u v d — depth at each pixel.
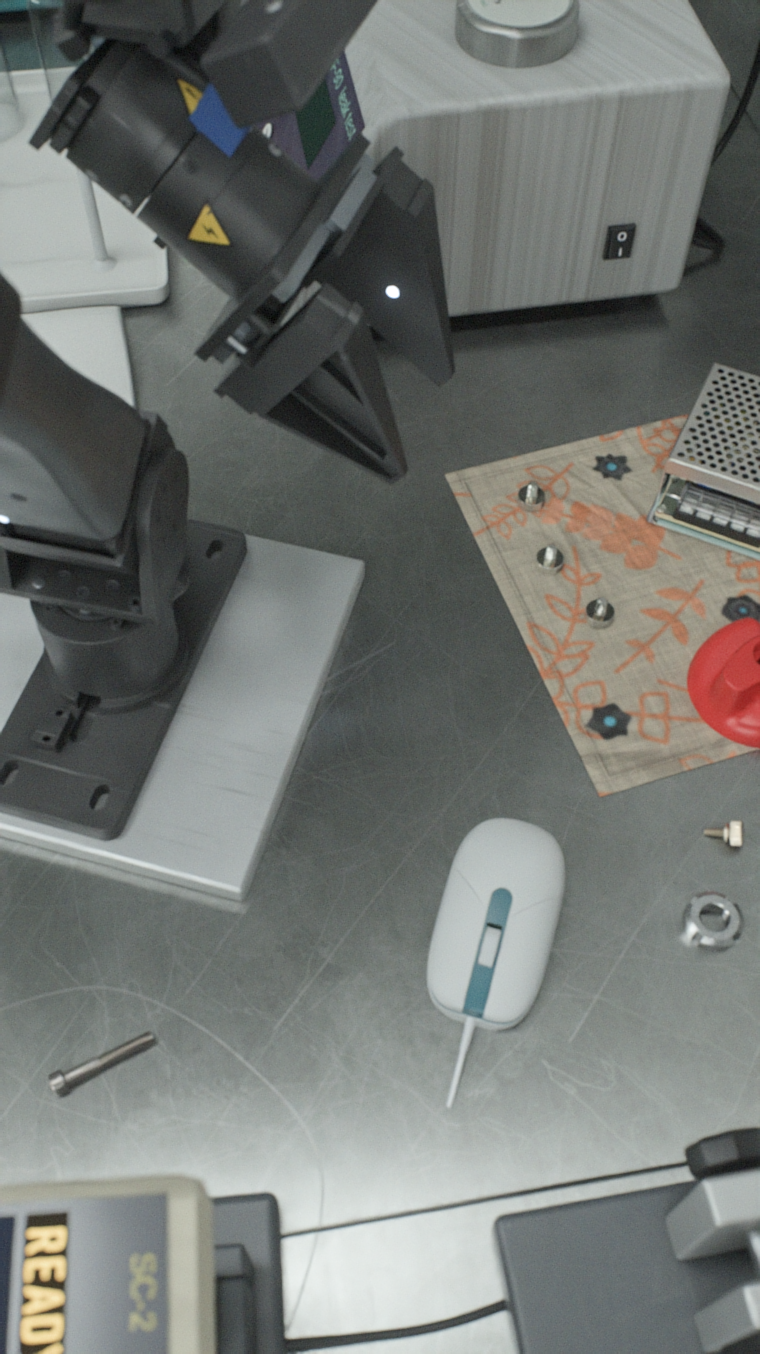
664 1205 0.486
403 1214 0.510
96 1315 0.334
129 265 0.832
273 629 0.654
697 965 0.567
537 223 0.737
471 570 0.693
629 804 0.612
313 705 0.634
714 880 0.590
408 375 0.779
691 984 0.562
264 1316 0.474
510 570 0.692
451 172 0.699
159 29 0.481
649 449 0.743
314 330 0.501
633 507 0.717
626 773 0.621
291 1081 0.538
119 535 0.518
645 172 0.720
